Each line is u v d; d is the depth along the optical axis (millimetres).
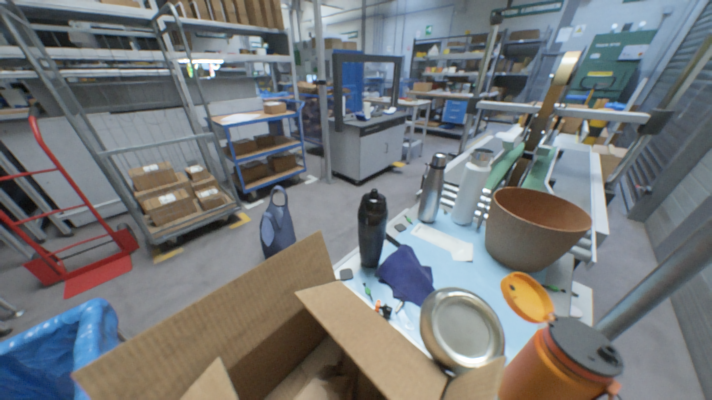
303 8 10144
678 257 319
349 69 6118
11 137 1674
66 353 733
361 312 333
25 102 1709
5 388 664
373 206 497
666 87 2786
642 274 1577
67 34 2026
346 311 321
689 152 1770
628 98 4738
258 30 2523
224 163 1802
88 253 1817
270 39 3085
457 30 6392
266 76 10260
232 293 283
